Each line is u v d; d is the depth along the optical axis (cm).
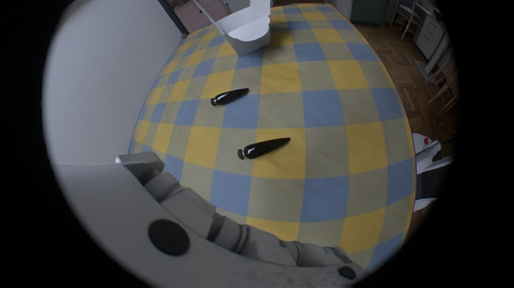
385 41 94.6
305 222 11.1
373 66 18.8
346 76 20.3
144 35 38.0
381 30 105.6
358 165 12.5
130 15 27.6
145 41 39.2
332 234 8.3
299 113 20.1
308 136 17.8
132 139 32.9
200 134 24.2
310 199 12.9
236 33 23.5
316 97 20.5
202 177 19.3
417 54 60.9
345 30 26.9
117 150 26.2
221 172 18.9
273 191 15.2
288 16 38.7
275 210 13.5
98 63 19.5
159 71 49.4
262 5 25.0
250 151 17.1
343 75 20.6
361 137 14.3
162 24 46.6
